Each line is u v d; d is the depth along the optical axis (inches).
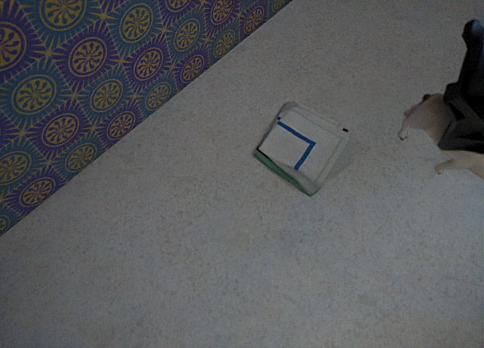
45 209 28.27
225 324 24.77
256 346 24.20
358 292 25.57
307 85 32.99
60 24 20.57
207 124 31.35
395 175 29.26
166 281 25.97
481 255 26.58
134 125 31.03
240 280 25.96
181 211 28.12
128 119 29.97
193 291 25.67
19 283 25.98
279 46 34.92
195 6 27.62
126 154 30.20
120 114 28.88
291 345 24.21
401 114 31.64
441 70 33.60
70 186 29.05
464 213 27.90
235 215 27.96
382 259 26.51
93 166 29.77
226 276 26.08
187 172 29.49
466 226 27.48
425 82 33.04
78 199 28.59
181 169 29.60
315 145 29.66
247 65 33.99
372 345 24.18
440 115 18.26
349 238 27.16
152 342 24.34
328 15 36.55
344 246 26.92
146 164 29.81
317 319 24.86
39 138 24.43
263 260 26.53
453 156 18.97
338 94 32.56
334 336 24.42
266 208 28.18
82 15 21.22
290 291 25.63
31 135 23.80
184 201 28.46
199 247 26.96
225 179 29.21
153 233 27.42
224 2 29.81
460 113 15.58
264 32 35.67
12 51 19.51
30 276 26.18
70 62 22.58
